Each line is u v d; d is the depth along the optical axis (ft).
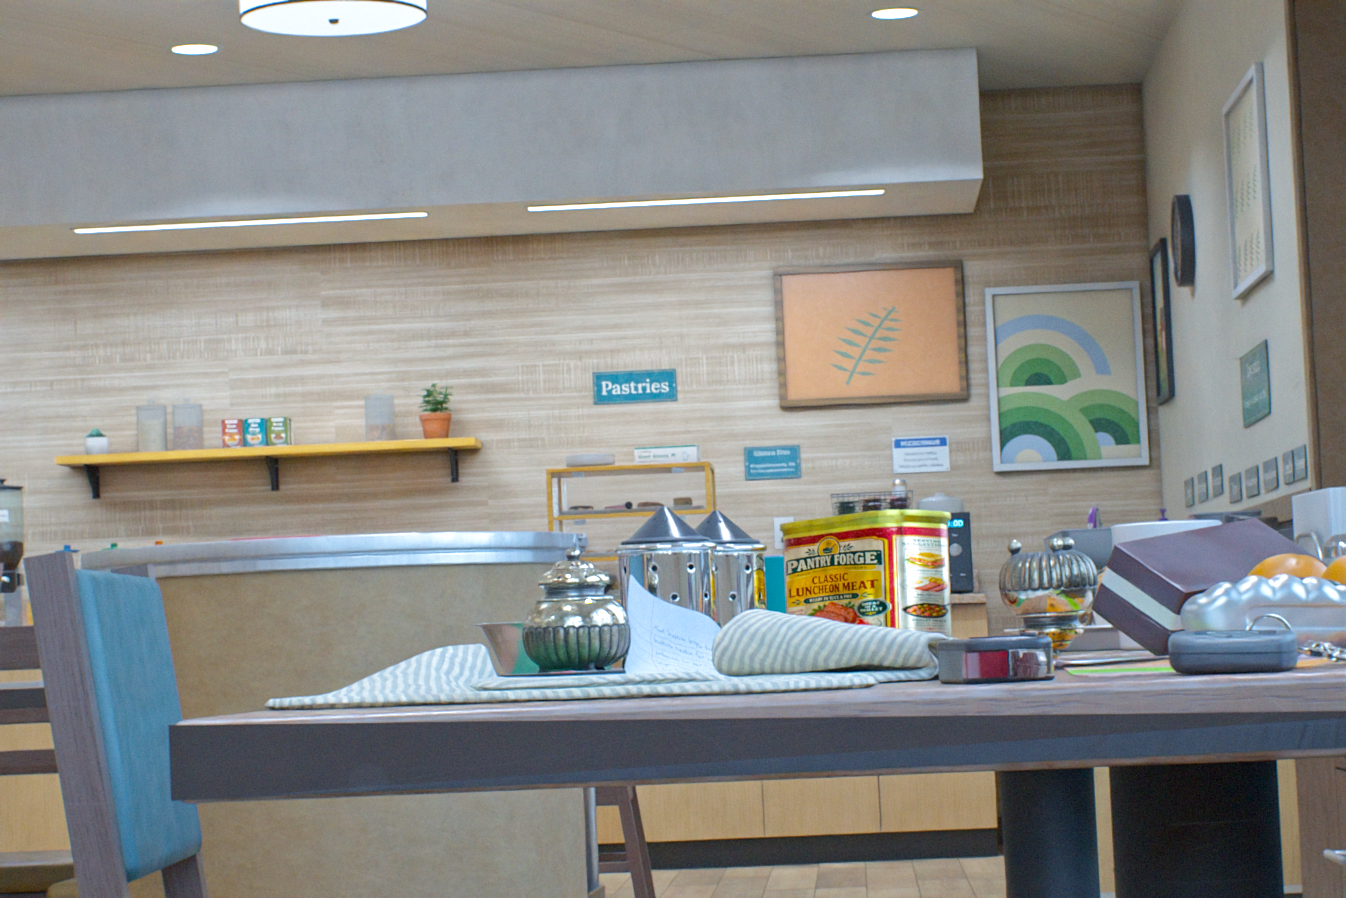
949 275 39.406
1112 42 36.693
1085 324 39.297
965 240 39.453
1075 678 4.100
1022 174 39.469
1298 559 5.631
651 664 5.511
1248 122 29.251
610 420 39.517
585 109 36.767
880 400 39.309
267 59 35.506
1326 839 16.714
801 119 36.652
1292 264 27.110
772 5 33.709
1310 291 26.130
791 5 33.752
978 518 39.252
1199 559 5.743
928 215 39.490
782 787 36.981
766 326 39.499
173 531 39.674
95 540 39.709
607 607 5.400
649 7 33.534
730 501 39.396
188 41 34.289
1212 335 33.165
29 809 37.345
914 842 37.177
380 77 36.901
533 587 12.362
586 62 36.522
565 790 12.482
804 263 39.523
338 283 39.760
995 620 39.173
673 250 39.602
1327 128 26.177
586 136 36.748
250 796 3.846
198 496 39.685
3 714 19.103
